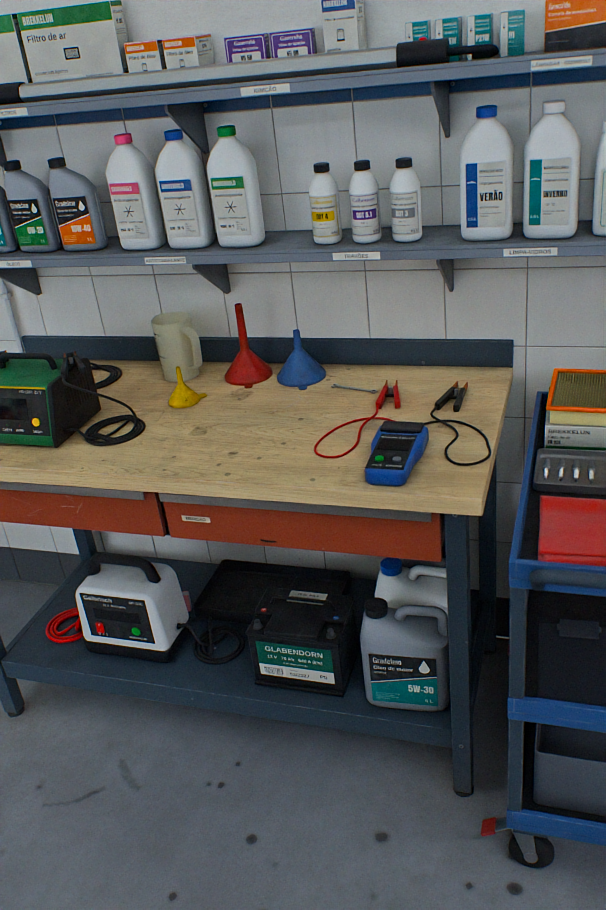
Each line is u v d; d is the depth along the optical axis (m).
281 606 2.170
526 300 2.045
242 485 1.751
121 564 2.257
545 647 1.762
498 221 1.812
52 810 2.175
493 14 1.770
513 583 1.475
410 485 1.667
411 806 2.068
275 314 2.264
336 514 1.730
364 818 2.053
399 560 2.134
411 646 1.954
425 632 1.974
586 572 1.338
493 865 1.907
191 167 1.970
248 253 1.967
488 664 2.469
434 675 1.979
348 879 1.915
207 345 2.352
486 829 1.873
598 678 1.669
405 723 2.030
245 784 2.181
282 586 2.551
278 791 2.151
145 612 2.229
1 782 2.275
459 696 1.921
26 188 2.128
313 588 2.526
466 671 1.879
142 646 2.299
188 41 1.887
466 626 1.817
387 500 1.661
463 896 1.850
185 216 2.025
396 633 1.962
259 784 2.177
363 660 2.029
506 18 1.696
